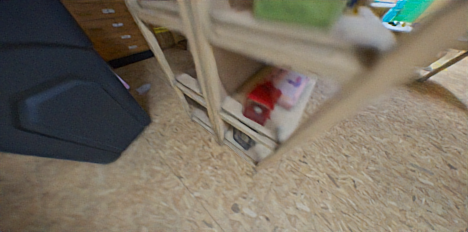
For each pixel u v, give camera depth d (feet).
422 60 0.343
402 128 3.458
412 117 3.787
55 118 1.494
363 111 3.899
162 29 6.293
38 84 1.295
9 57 1.096
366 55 0.473
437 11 0.294
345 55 0.512
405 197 2.275
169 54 6.498
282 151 1.214
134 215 1.963
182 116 3.474
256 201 2.150
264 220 1.978
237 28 0.745
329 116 0.638
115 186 2.231
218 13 0.872
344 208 2.126
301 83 1.946
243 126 1.537
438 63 6.977
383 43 0.485
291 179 2.421
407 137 3.244
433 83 5.335
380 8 9.948
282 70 2.236
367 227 1.963
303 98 1.893
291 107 1.609
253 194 2.221
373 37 0.547
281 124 1.512
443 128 3.514
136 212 1.989
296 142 0.969
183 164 2.548
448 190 2.384
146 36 1.477
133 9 1.263
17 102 1.219
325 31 0.596
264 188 2.295
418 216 2.085
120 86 2.174
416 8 8.090
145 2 1.193
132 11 1.273
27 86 1.233
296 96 1.703
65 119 1.586
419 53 0.339
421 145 3.085
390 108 4.050
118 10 4.341
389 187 2.384
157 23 1.147
